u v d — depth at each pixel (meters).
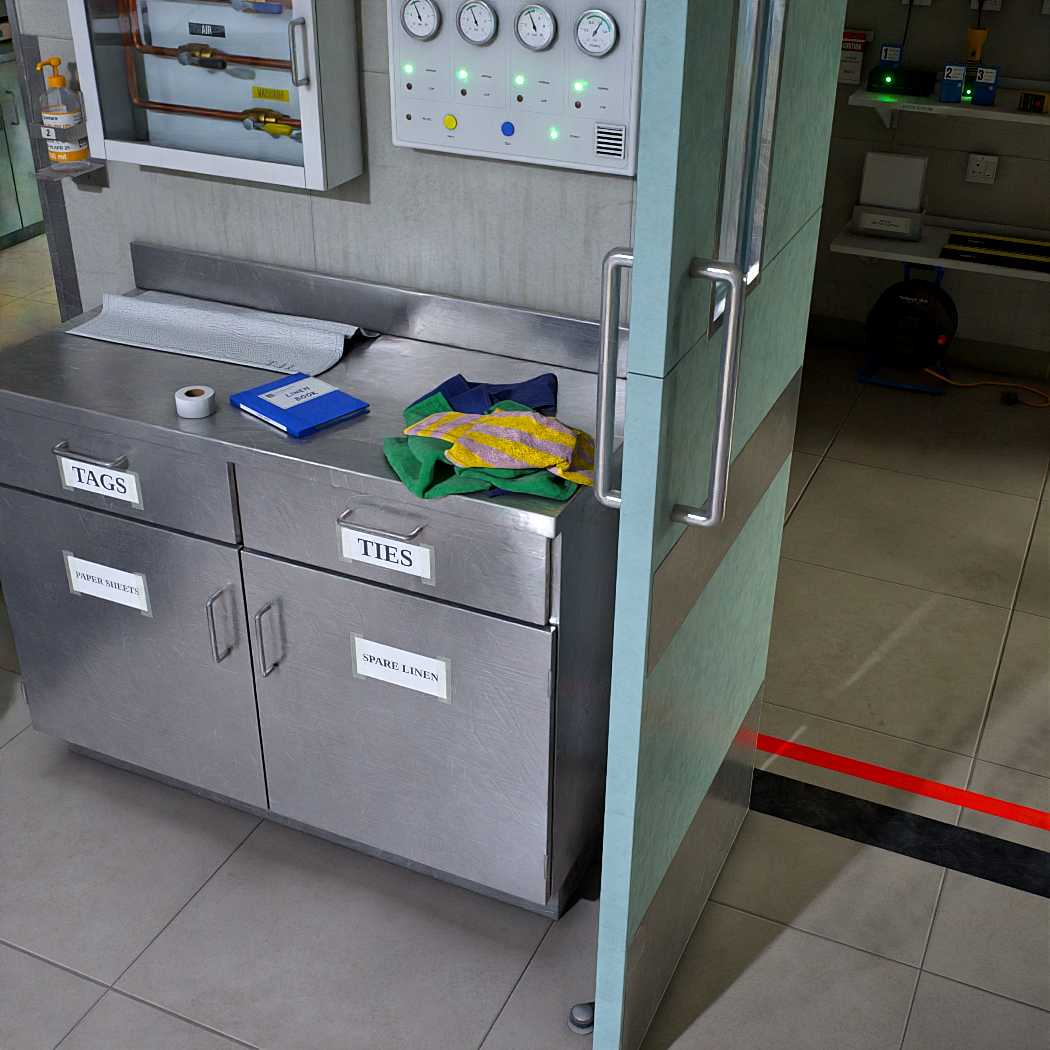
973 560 3.371
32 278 5.117
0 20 5.231
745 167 1.640
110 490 2.191
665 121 1.285
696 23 1.259
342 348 2.297
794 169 1.755
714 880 2.370
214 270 2.492
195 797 2.582
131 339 2.352
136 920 2.309
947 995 2.183
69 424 2.160
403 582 2.011
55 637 2.427
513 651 1.977
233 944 2.264
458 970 2.220
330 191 2.327
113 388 2.180
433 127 2.120
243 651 2.229
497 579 1.932
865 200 4.143
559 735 2.059
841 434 3.994
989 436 3.990
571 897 2.361
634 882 1.801
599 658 2.167
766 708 2.839
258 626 2.132
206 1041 2.093
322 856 2.447
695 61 1.281
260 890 2.372
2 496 2.308
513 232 2.214
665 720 1.762
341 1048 2.084
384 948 2.260
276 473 2.019
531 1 1.960
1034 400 4.218
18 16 2.436
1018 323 4.307
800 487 3.701
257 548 2.109
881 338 4.271
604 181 2.105
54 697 2.513
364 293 2.373
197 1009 2.147
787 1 1.534
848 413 4.122
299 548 2.071
